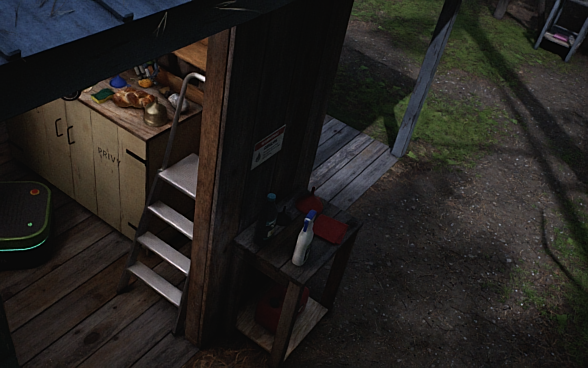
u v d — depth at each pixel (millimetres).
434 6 7333
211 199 2334
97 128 3043
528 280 3830
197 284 2714
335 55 2574
